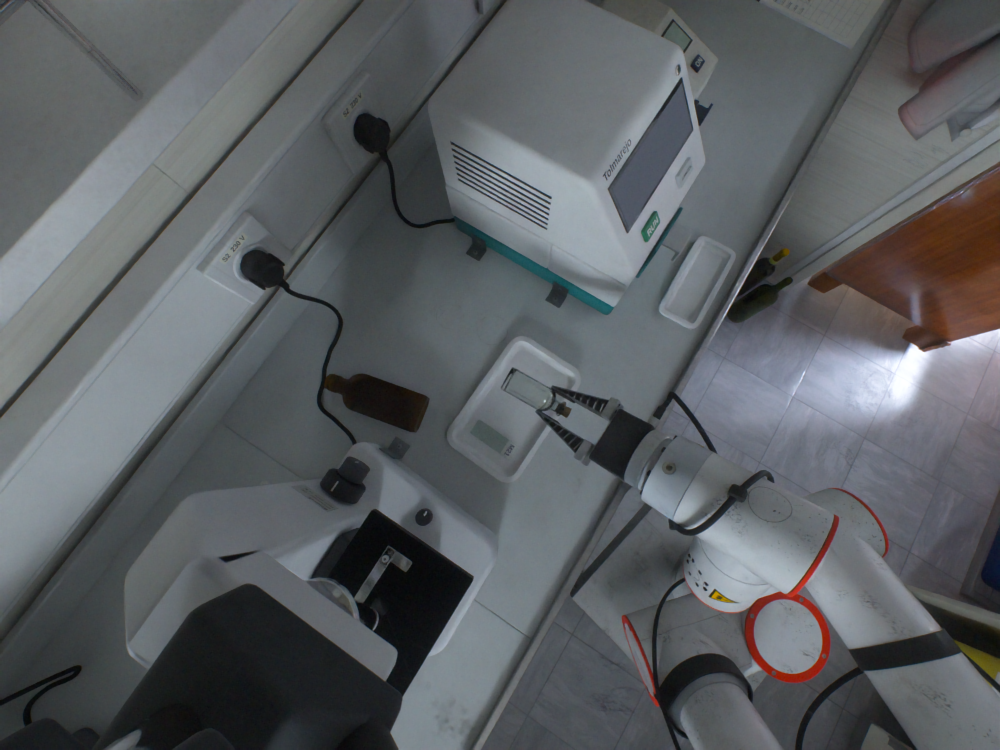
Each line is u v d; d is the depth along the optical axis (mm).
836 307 1573
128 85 177
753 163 679
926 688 313
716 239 652
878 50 848
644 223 465
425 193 674
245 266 432
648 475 367
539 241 531
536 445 578
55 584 505
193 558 242
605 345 620
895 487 1441
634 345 620
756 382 1519
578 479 582
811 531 296
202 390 551
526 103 405
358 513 459
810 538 294
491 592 554
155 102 185
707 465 348
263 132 419
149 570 259
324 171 482
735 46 725
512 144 399
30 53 189
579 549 564
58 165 177
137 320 383
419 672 536
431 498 520
